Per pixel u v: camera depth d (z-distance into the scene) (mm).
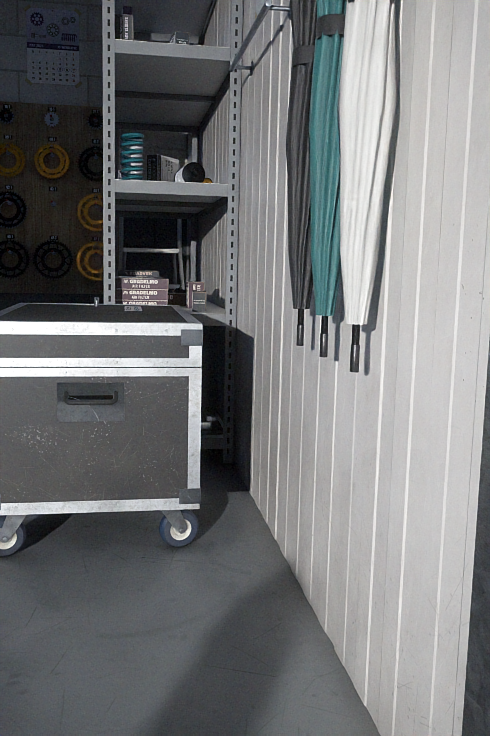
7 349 1633
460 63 859
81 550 1815
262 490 2101
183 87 2949
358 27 986
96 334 1659
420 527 981
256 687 1245
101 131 4449
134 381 1690
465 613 846
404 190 1034
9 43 4315
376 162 1015
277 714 1172
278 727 1139
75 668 1290
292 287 1388
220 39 3000
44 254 4444
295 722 1153
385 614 1105
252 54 2250
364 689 1201
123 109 3405
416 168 988
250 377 2305
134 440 1710
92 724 1136
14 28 4309
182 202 3131
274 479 1924
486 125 800
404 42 1037
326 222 1189
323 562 1449
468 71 839
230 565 1747
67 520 2022
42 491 1691
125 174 2524
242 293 2442
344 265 1048
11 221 4385
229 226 2499
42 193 4444
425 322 963
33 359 1644
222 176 2951
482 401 806
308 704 1201
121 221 4134
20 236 4458
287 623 1471
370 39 978
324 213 1184
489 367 574
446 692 900
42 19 4323
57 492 1697
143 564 1740
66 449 1687
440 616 916
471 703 604
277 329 1885
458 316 867
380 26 982
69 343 1654
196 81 2847
